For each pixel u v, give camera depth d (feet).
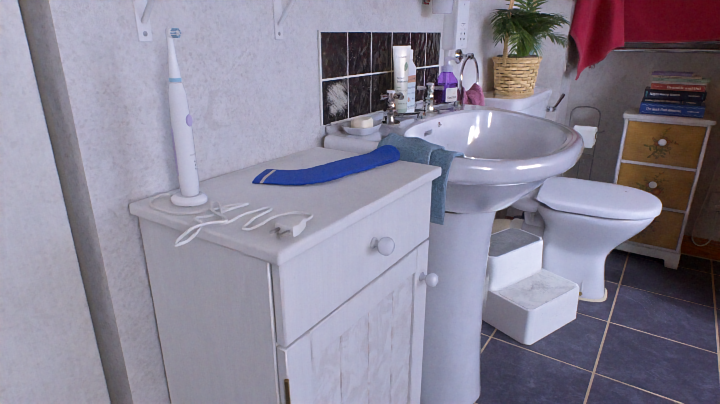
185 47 2.414
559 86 7.299
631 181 7.129
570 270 6.322
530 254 5.922
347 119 3.677
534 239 6.029
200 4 2.439
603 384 4.787
